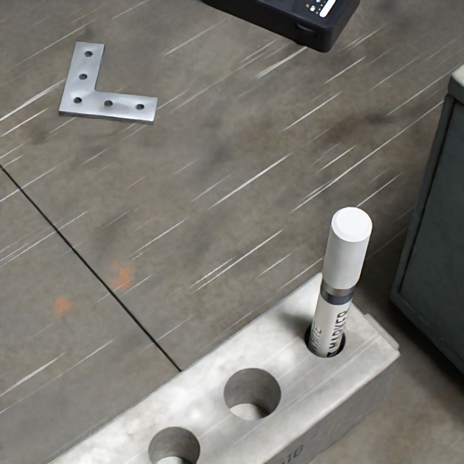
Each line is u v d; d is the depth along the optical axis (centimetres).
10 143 72.8
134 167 70.7
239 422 54.1
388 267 64.6
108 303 65.3
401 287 61.3
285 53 75.0
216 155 70.6
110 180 70.3
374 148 69.7
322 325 53.9
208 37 76.5
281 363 55.7
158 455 56.6
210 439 53.7
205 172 70.0
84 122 73.2
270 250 66.2
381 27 75.6
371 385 55.3
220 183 69.4
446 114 50.1
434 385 59.9
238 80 74.0
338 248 48.7
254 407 58.8
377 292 63.7
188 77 74.6
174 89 74.1
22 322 65.1
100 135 72.5
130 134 72.3
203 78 74.4
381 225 66.4
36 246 68.0
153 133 72.1
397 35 75.1
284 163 69.8
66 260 67.3
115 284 66.0
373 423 59.0
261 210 67.9
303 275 65.0
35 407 61.9
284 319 57.1
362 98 72.2
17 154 72.2
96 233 68.2
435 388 59.8
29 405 62.0
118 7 78.9
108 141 72.1
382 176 68.4
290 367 55.5
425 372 60.4
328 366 55.3
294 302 57.6
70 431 60.8
